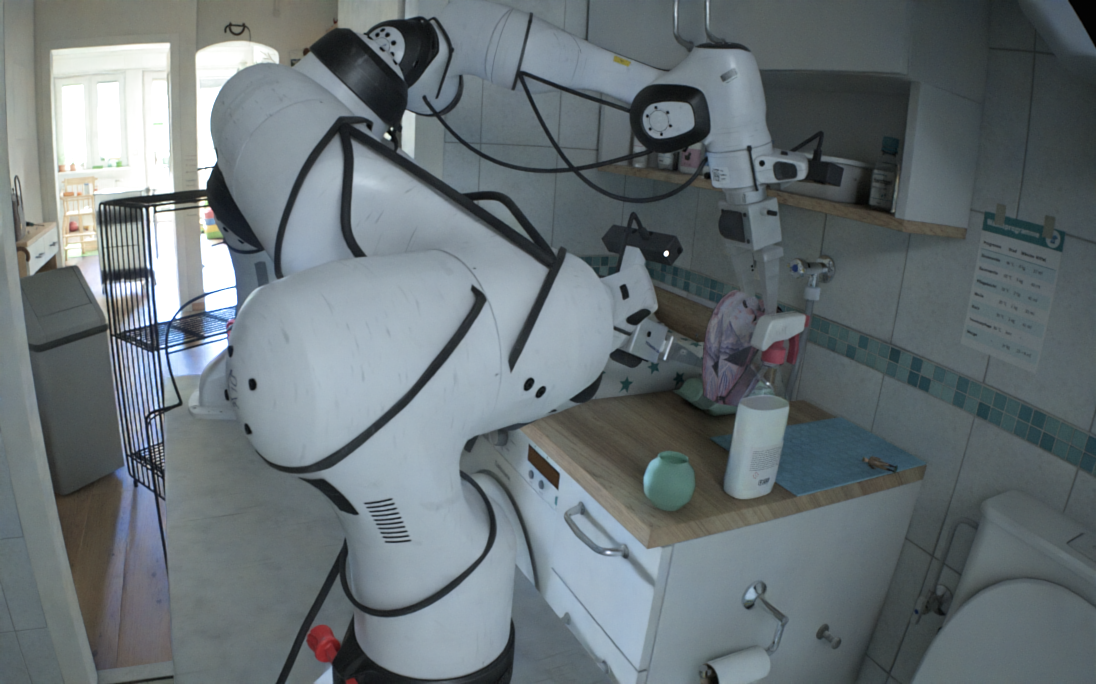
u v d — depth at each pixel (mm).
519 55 906
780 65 1007
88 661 1702
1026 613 773
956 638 878
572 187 1679
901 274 1097
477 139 1555
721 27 1117
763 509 946
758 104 805
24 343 1414
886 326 1142
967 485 1007
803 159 824
